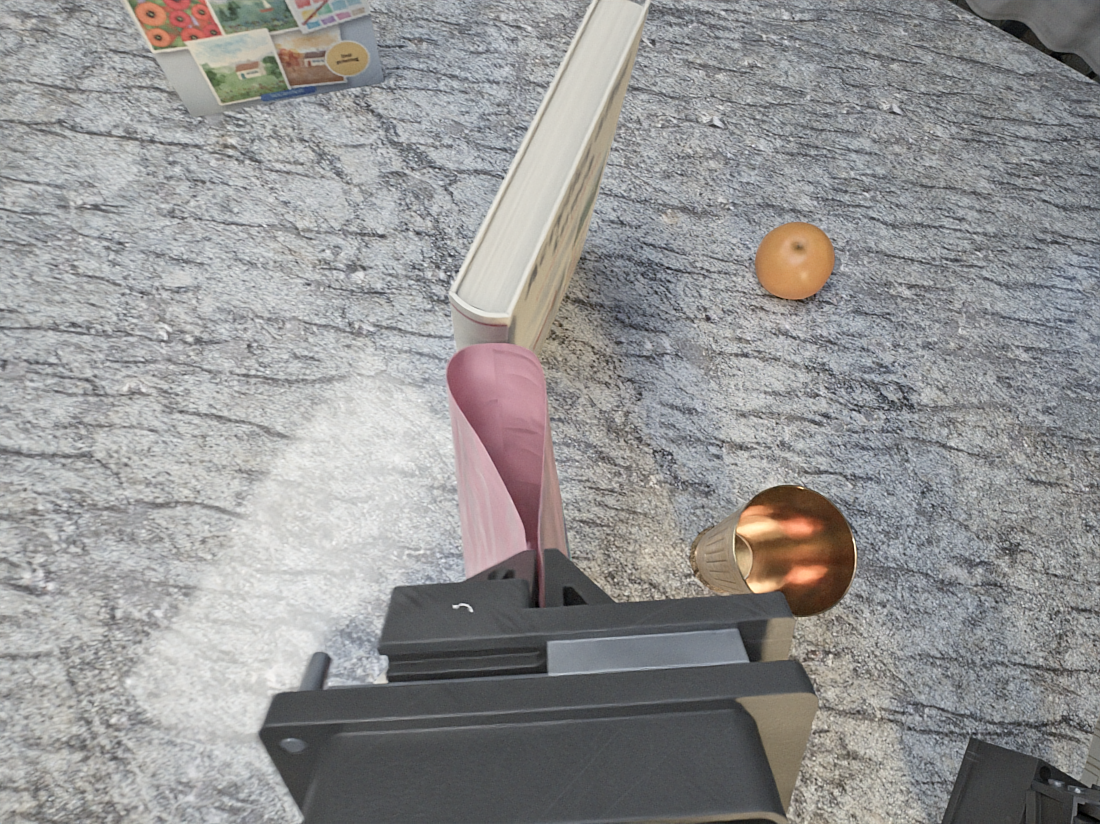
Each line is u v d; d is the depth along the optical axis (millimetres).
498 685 117
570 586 172
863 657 506
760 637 129
